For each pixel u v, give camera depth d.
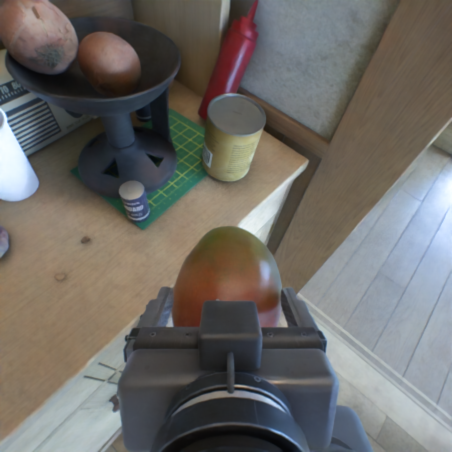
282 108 0.565
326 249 0.727
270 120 0.589
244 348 0.139
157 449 0.107
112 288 0.384
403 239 1.618
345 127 0.487
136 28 0.400
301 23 0.442
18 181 0.414
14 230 0.414
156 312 0.216
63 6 0.507
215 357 0.140
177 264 0.413
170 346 0.161
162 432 0.113
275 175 0.525
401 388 1.201
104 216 0.442
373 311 1.371
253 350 0.139
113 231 0.430
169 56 0.383
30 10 0.290
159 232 0.437
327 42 0.434
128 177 0.452
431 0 0.324
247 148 0.435
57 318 0.357
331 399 0.139
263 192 0.500
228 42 0.480
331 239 0.690
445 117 0.382
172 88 0.632
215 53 0.524
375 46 0.396
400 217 1.702
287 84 0.524
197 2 0.482
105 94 0.362
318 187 0.615
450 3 0.316
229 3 0.465
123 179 0.450
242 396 0.120
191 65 0.585
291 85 0.520
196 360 0.149
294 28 0.454
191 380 0.137
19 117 0.438
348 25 0.402
